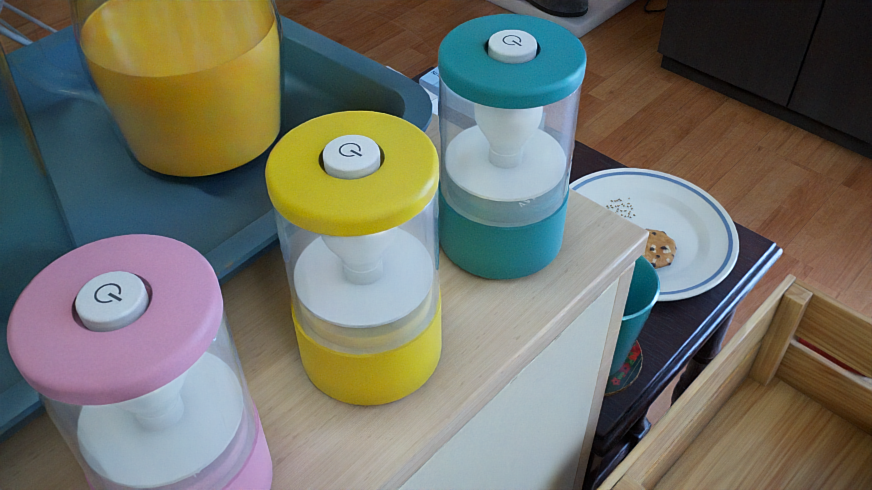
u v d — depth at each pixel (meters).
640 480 0.620
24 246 0.474
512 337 0.431
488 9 2.202
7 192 0.507
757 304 1.467
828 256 1.550
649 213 0.891
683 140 1.800
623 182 0.917
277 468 0.378
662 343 0.773
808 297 0.660
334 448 0.385
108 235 0.480
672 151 1.773
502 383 0.424
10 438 0.390
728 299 0.817
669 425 0.584
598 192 0.907
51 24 2.164
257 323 0.439
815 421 0.709
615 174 0.921
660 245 0.845
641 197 0.908
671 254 0.836
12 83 0.554
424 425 0.394
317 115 0.561
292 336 0.432
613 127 1.834
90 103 0.572
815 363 0.702
